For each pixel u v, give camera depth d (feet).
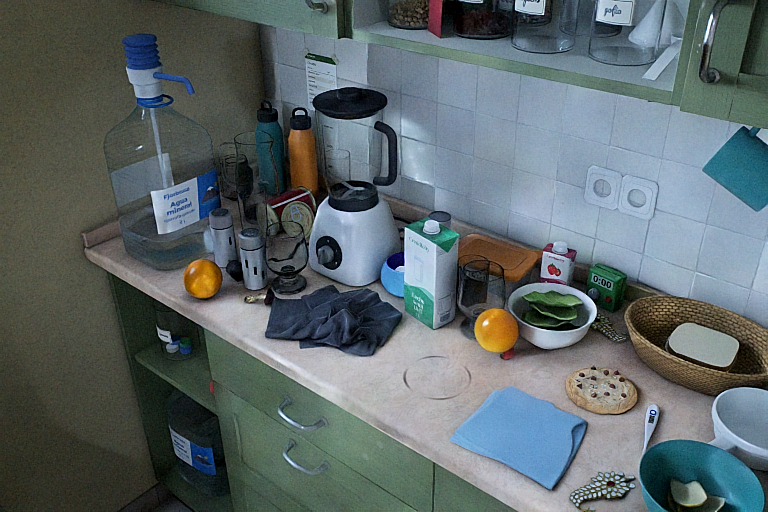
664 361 4.083
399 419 3.966
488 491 3.641
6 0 4.646
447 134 5.419
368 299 4.874
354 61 5.723
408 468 4.136
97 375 6.134
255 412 5.053
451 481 3.925
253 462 5.444
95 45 5.198
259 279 5.046
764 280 4.325
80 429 6.176
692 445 3.467
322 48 5.889
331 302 4.648
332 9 4.125
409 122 5.609
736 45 2.856
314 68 6.034
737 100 2.935
